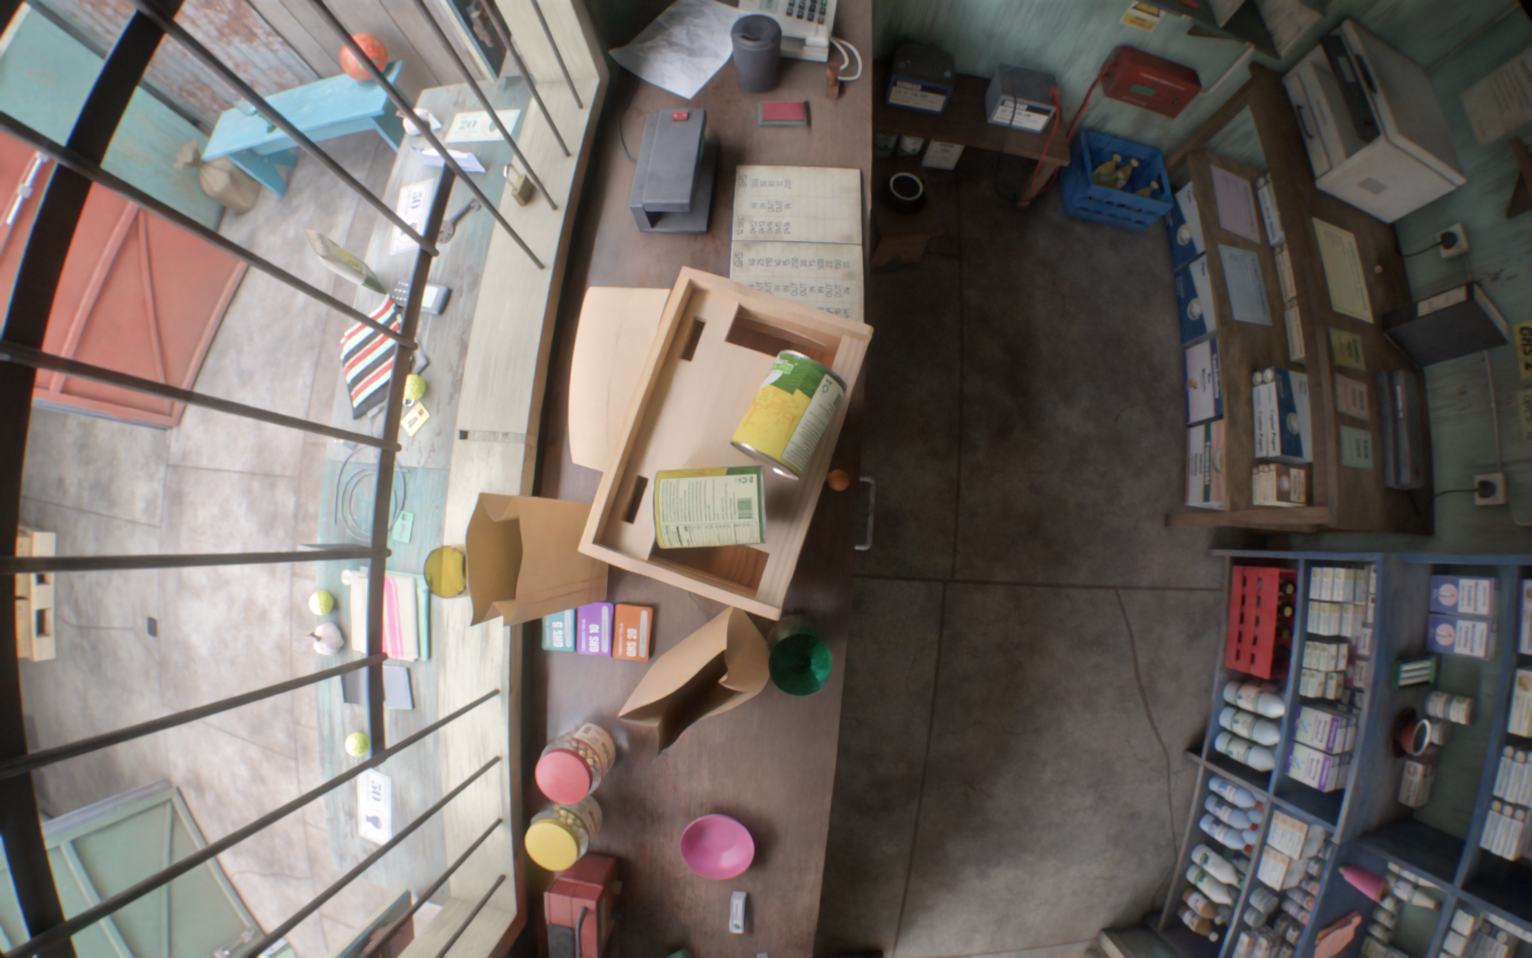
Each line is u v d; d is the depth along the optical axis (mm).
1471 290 711
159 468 1729
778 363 495
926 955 1603
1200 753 1600
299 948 1574
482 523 549
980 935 1608
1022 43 1299
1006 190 1801
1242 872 1399
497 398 758
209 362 1762
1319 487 1049
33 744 1600
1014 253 1782
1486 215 723
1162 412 1743
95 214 1032
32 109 758
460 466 751
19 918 663
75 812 1112
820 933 1613
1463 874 542
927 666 1683
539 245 775
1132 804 1642
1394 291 1012
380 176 1815
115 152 1160
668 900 772
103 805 1251
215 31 1091
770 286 827
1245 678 1555
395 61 1410
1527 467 687
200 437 1738
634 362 682
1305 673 1204
